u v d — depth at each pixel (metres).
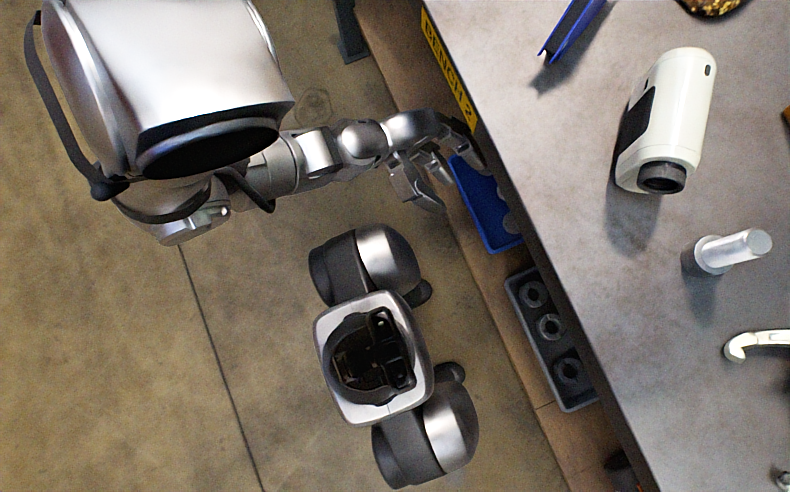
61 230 1.318
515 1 0.411
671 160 0.314
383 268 0.573
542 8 0.409
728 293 0.363
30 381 1.247
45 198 1.336
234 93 0.164
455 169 1.116
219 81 0.163
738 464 0.342
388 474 0.537
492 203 1.100
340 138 0.471
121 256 1.302
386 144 0.500
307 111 1.368
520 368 1.036
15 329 1.272
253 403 1.227
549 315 1.020
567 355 1.036
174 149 0.166
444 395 0.571
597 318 0.362
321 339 0.496
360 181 1.327
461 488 1.182
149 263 1.297
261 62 0.177
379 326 0.439
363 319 0.457
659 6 0.408
